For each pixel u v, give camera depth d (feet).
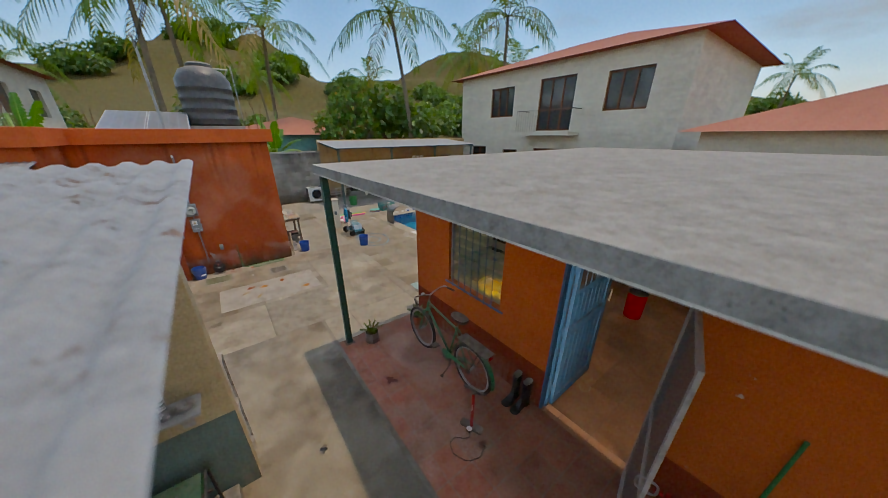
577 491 8.543
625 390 11.880
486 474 8.984
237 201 21.679
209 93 21.858
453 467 9.179
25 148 13.147
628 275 2.906
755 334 5.719
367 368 13.085
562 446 9.773
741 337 5.899
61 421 1.011
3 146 12.566
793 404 5.529
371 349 14.240
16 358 1.237
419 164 10.956
